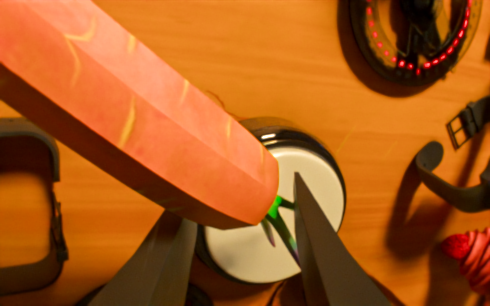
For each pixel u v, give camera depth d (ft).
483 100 0.883
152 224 0.720
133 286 0.342
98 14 0.233
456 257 0.961
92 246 0.694
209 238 0.638
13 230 0.634
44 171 0.623
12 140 0.590
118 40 0.246
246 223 0.388
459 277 1.113
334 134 0.790
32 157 0.610
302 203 0.424
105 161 0.278
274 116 0.733
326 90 0.752
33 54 0.202
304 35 0.702
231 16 0.648
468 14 0.777
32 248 0.656
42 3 0.198
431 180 0.814
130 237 0.713
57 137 0.254
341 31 0.723
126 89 0.250
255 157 0.369
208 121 0.317
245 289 0.843
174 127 0.286
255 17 0.662
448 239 0.977
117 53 0.244
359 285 0.339
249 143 0.364
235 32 0.659
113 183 0.671
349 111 0.785
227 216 0.362
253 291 0.852
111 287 0.340
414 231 0.968
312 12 0.692
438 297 1.108
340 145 0.804
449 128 0.896
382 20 0.745
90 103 0.236
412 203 0.932
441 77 0.840
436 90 0.846
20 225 0.636
